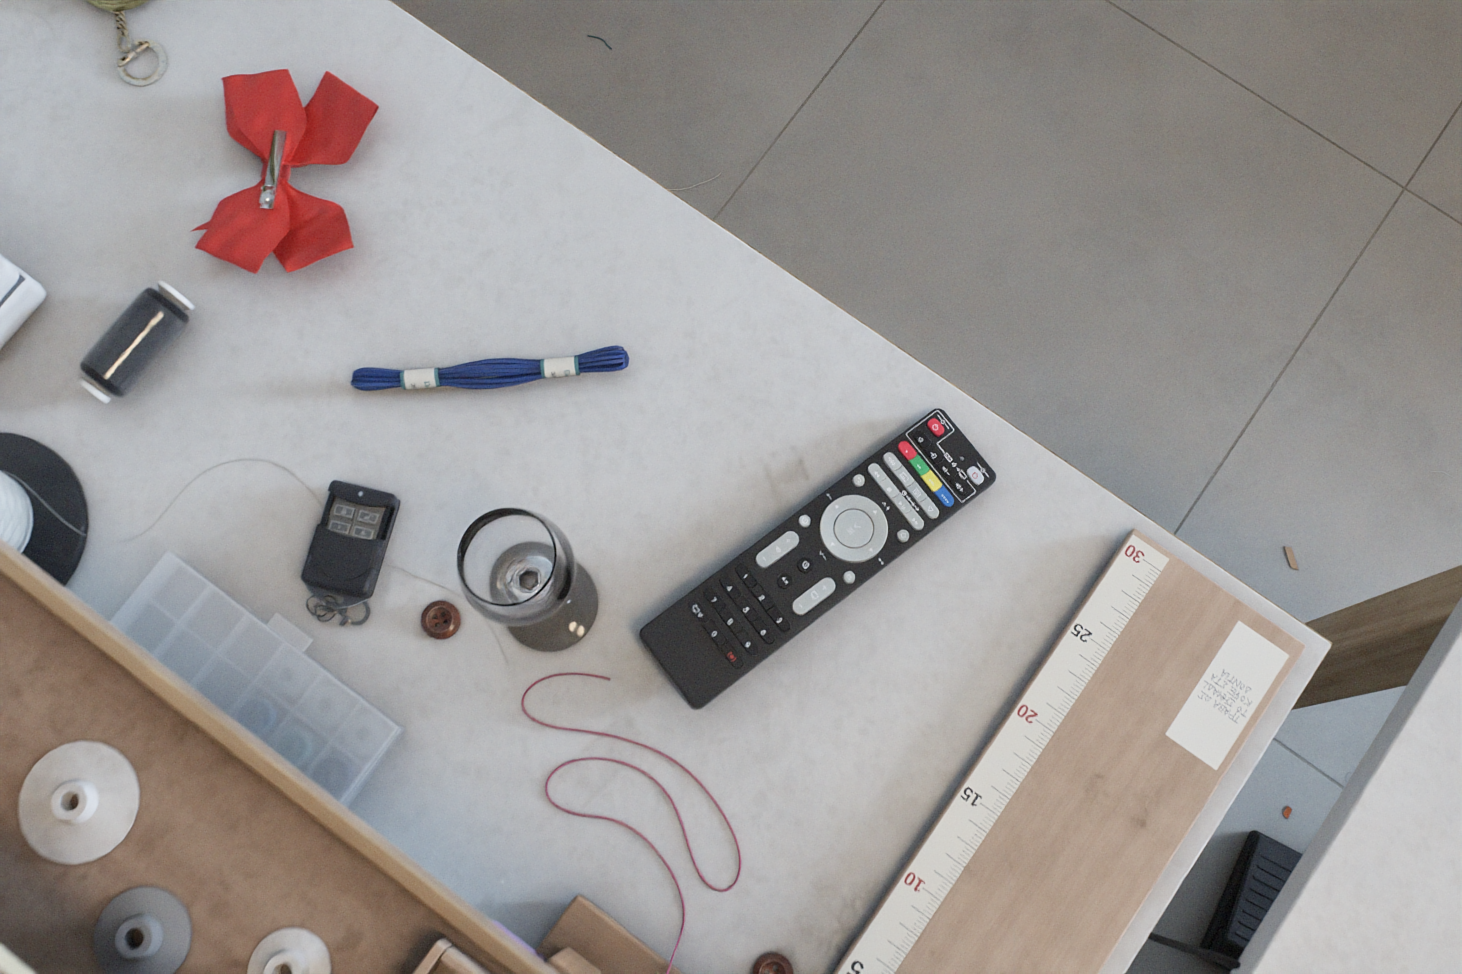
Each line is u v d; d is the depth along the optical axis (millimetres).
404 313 779
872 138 1606
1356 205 1588
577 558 750
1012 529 753
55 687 491
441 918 474
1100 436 1530
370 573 735
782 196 1591
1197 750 716
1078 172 1597
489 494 757
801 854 716
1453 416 1535
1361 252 1577
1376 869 715
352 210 793
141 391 770
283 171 778
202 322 778
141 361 752
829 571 730
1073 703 721
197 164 799
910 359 774
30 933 473
